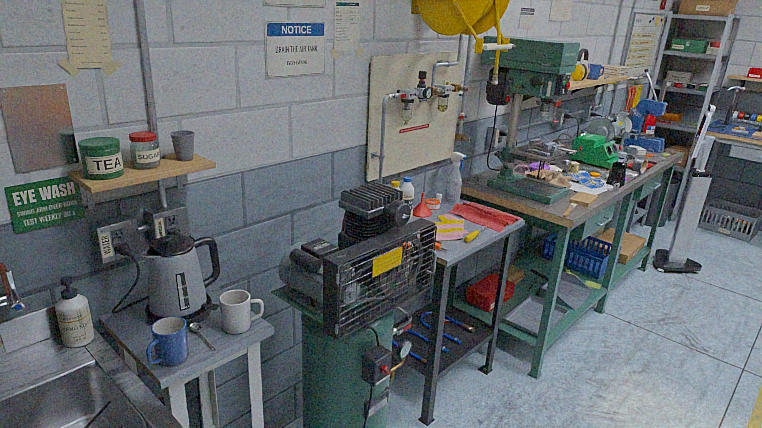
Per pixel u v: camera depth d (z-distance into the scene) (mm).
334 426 1783
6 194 1218
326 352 1674
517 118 2519
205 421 1829
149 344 1221
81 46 1245
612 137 3206
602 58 3657
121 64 1325
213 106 1552
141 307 1503
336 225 2114
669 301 3421
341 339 1644
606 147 3005
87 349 1347
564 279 3234
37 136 1231
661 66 4748
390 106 2095
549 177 2675
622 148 3386
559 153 2465
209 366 1363
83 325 1339
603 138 3107
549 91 2330
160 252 1359
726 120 4397
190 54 1452
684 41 4430
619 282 3630
